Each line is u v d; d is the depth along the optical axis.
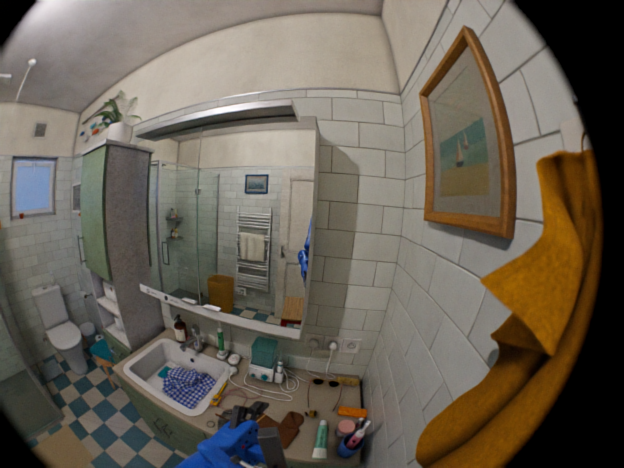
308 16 0.605
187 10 0.523
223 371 0.796
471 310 0.211
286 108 0.503
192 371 0.843
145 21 0.505
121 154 0.709
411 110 0.499
